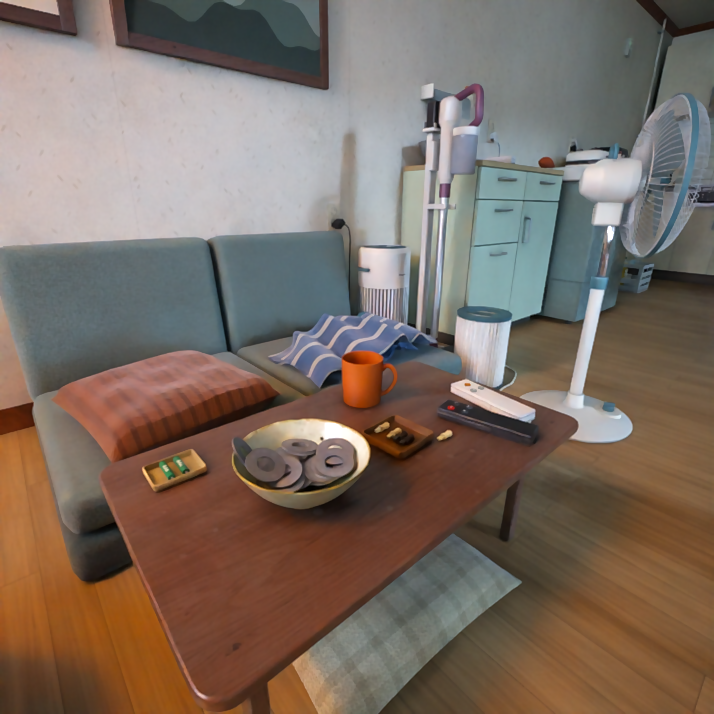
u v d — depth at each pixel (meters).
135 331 1.257
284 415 0.764
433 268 2.051
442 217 1.588
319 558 0.454
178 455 0.624
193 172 1.424
